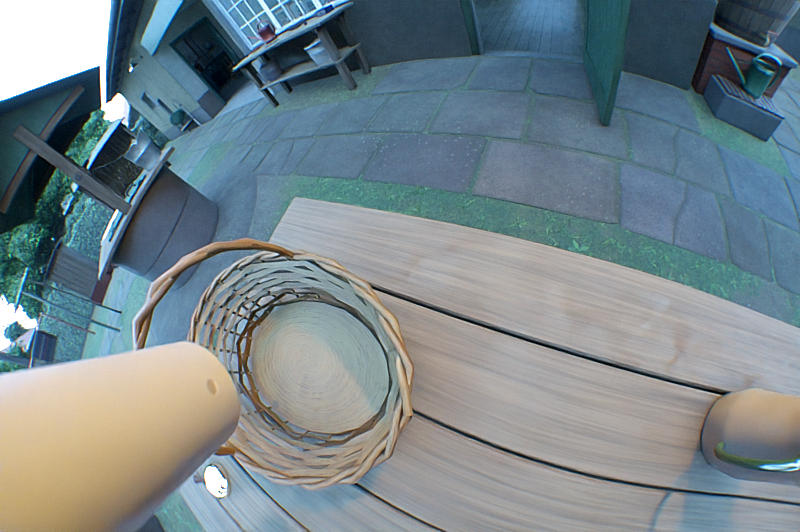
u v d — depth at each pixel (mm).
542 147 1268
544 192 1155
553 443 227
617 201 1007
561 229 1060
